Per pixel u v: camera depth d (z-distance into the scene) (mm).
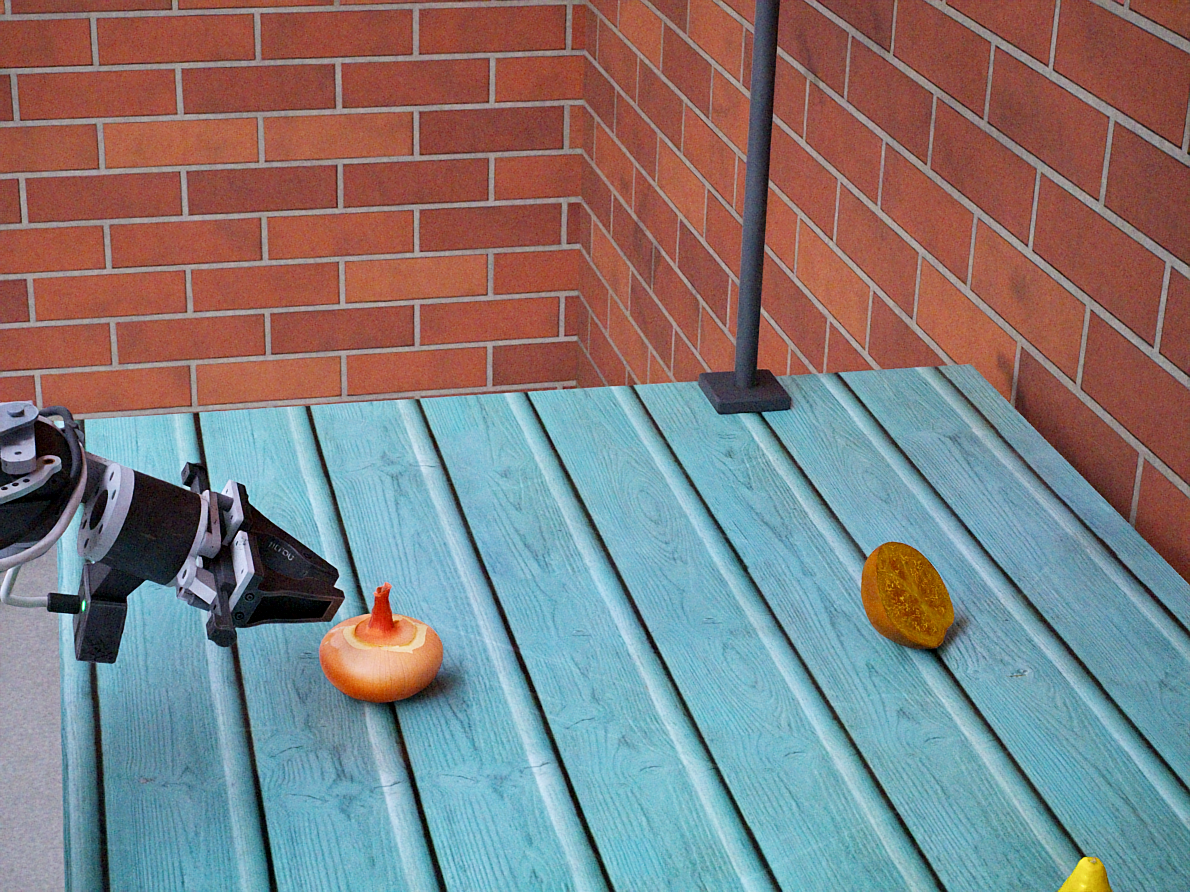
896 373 1846
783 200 2436
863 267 2209
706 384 1784
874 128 2152
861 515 1599
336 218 3293
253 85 3184
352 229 3306
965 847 1224
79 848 1200
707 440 1711
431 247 3347
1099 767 1303
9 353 3259
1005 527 1588
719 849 1216
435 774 1276
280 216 3272
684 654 1410
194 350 3324
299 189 3262
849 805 1259
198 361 3333
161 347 3310
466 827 1228
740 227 2596
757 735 1324
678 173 2836
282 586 1271
